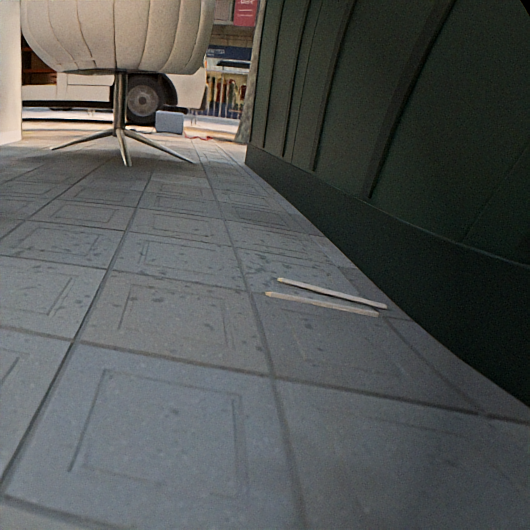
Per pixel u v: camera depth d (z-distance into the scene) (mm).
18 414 319
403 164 488
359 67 638
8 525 229
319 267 591
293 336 408
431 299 399
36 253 635
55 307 481
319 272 572
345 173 676
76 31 1276
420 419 276
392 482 226
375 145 557
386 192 525
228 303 478
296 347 389
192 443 282
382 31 577
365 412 289
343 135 690
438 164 422
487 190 355
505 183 338
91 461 273
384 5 582
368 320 430
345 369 348
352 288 517
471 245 362
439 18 451
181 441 284
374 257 537
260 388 331
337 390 324
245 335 411
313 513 214
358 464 243
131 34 1198
